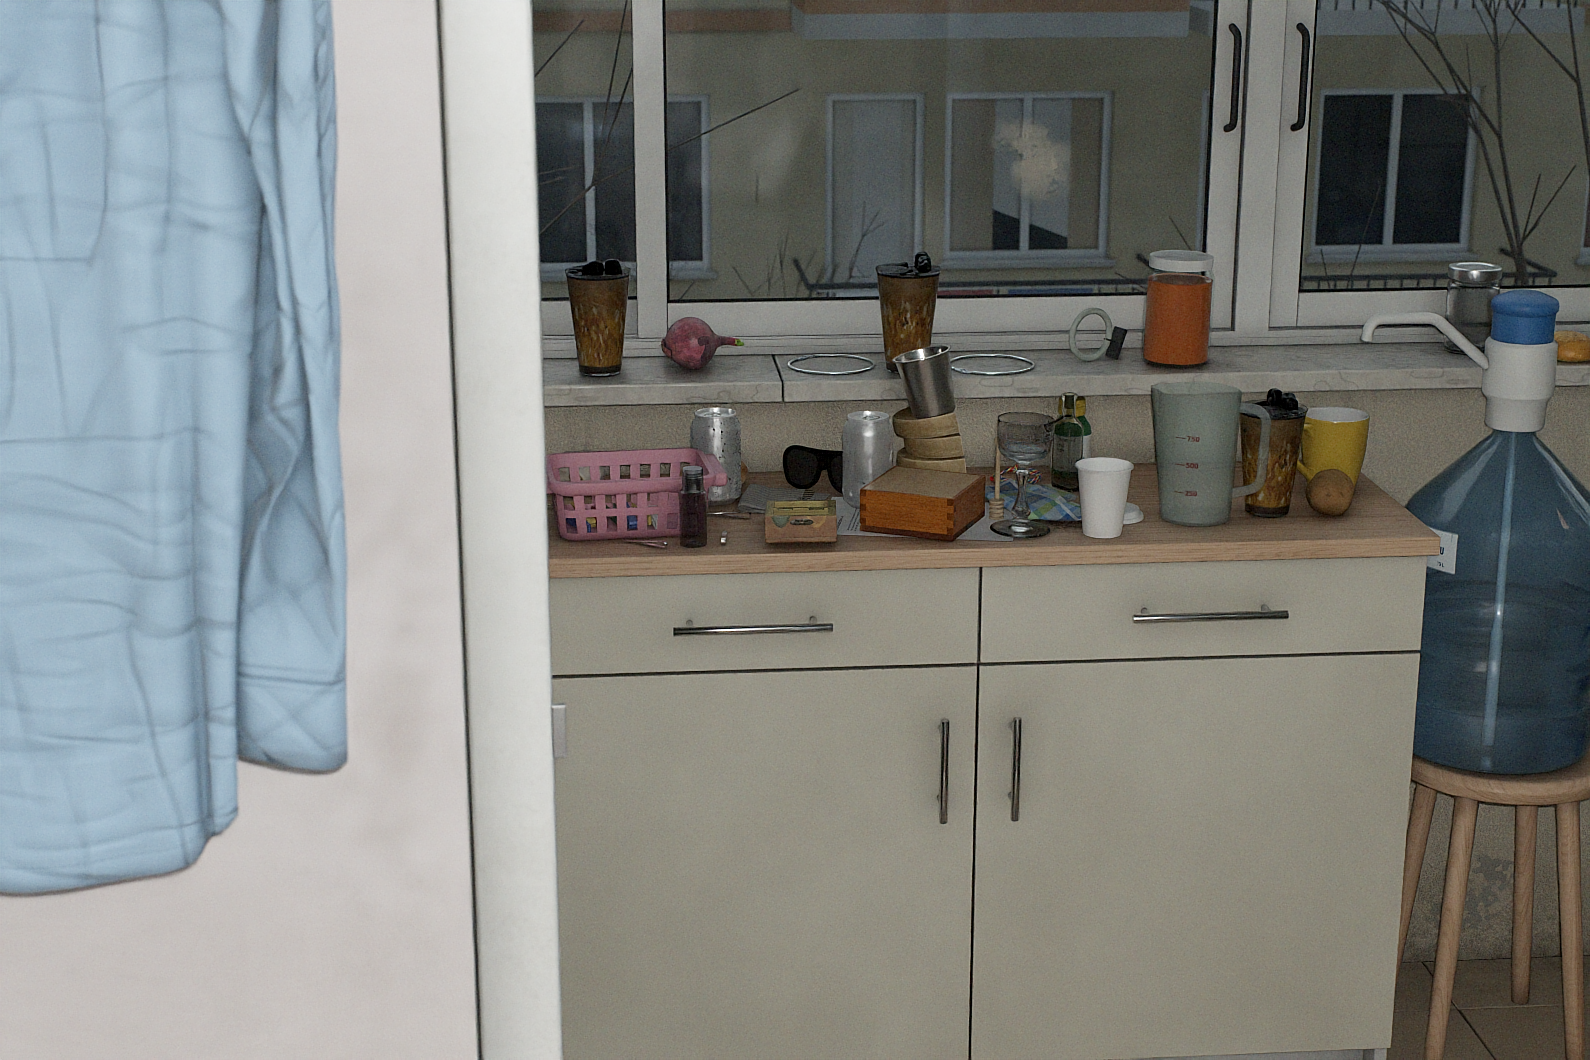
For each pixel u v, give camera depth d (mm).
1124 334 3398
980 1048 3245
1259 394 3441
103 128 1360
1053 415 3422
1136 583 3082
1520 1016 3546
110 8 1341
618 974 3168
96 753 1463
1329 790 3186
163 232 1379
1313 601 3110
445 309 1593
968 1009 3228
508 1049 1789
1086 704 3122
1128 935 3219
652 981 3175
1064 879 3187
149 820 1474
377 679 1659
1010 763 3135
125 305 1382
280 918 1701
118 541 1430
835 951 3187
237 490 1418
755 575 3033
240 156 1377
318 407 1407
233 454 1411
